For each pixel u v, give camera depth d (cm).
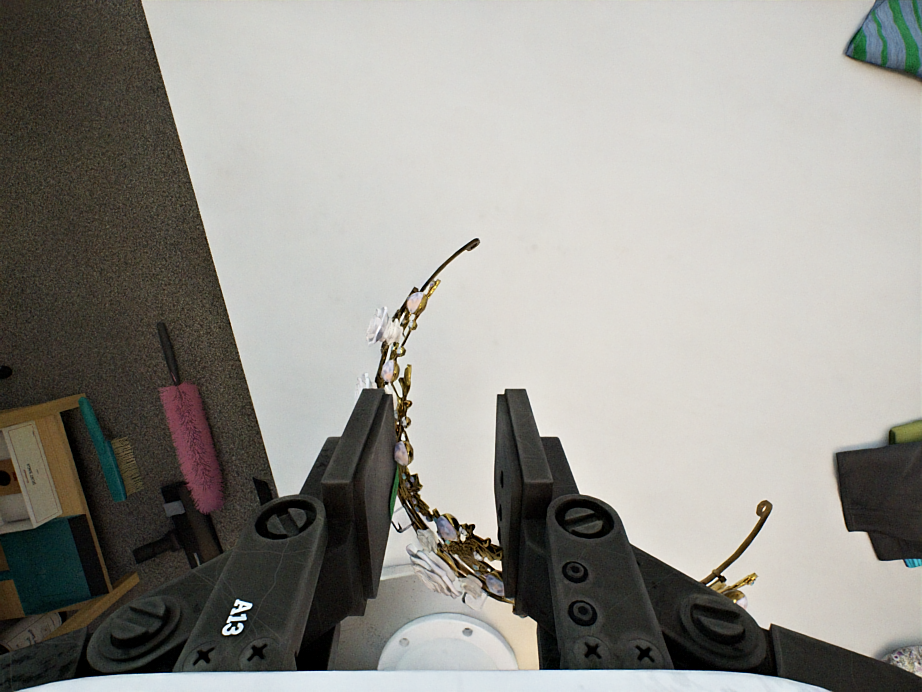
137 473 123.8
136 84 110.0
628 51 34.8
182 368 119.3
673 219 36.4
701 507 39.6
